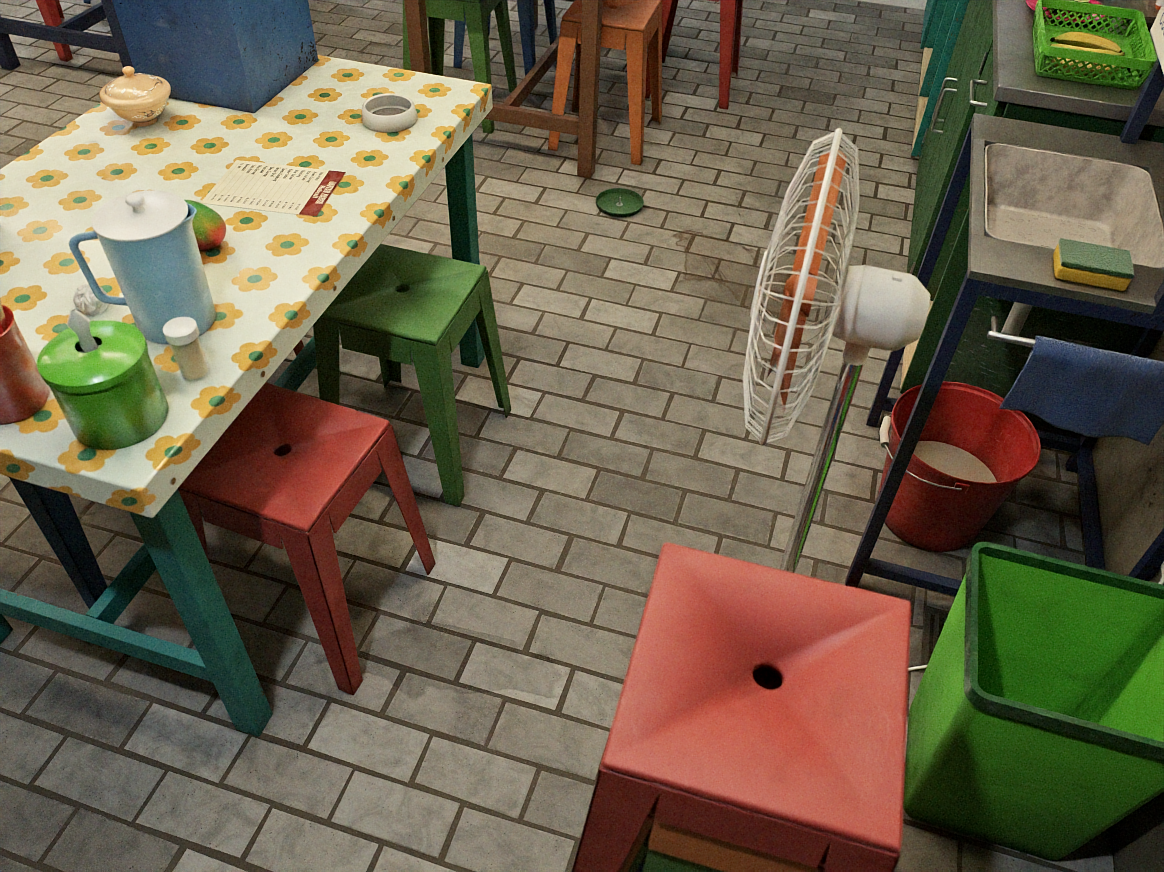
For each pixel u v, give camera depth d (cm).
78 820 158.7
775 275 276.4
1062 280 138.3
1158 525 172.8
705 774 84.2
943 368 152.7
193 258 128.5
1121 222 165.1
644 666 91.8
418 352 184.1
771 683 98.8
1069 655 157.3
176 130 177.9
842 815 81.9
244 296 142.2
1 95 343.0
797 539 149.3
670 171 317.5
